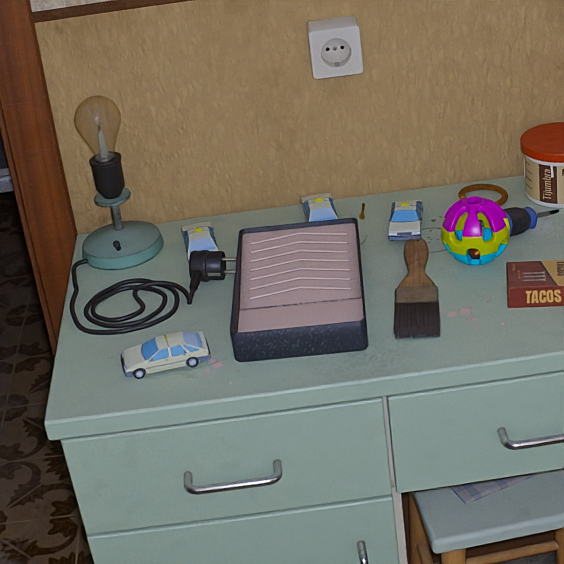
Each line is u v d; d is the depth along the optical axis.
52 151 1.677
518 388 1.401
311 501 1.442
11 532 2.360
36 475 2.512
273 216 1.728
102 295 1.578
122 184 1.625
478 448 1.434
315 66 1.633
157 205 1.748
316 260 1.560
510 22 1.682
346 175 1.760
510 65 1.711
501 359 1.382
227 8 1.628
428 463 1.436
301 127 1.719
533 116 1.751
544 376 1.399
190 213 1.760
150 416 1.360
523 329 1.430
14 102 1.638
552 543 1.990
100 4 1.604
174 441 1.381
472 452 1.436
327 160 1.746
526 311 1.462
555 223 1.642
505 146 1.768
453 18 1.670
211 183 1.742
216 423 1.377
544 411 1.421
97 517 1.419
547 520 1.625
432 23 1.670
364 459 1.423
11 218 3.564
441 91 1.718
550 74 1.724
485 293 1.505
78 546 2.313
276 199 1.765
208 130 1.705
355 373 1.383
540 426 1.430
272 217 1.726
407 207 1.645
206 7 1.624
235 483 1.378
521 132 1.760
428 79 1.707
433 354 1.402
